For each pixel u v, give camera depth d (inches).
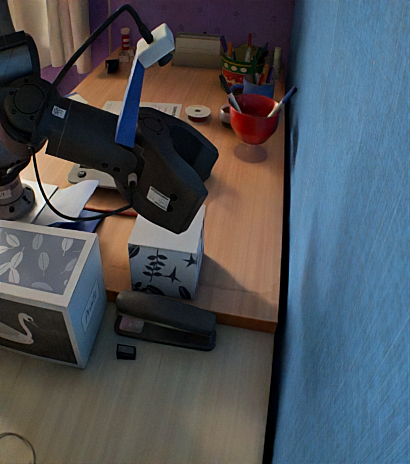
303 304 18.15
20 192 27.83
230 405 19.96
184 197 17.86
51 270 19.21
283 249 31.62
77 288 18.97
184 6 52.41
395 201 7.79
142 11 53.79
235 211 29.46
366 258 9.45
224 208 29.65
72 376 20.63
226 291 24.15
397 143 7.92
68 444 17.81
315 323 14.66
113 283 24.20
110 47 56.43
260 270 25.44
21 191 27.98
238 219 28.84
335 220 13.75
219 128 38.18
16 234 20.90
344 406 9.02
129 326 22.82
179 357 21.95
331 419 9.90
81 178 30.05
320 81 20.68
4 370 20.37
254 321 22.92
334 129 15.63
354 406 8.27
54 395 19.69
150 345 22.42
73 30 50.79
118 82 45.72
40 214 25.92
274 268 25.60
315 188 19.19
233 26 52.94
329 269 13.68
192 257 21.57
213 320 21.78
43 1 51.73
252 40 53.62
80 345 19.99
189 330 21.41
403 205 7.29
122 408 19.54
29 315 18.68
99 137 17.53
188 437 18.61
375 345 7.76
